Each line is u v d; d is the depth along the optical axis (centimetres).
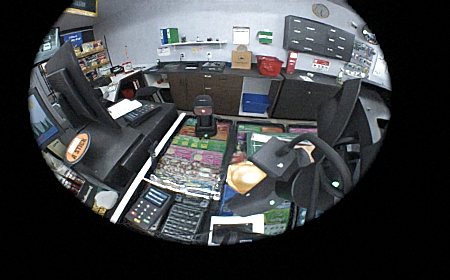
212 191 29.8
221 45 170.5
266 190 9.5
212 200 27.1
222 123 60.8
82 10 40.2
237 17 137.2
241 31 147.4
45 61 31.4
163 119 52.7
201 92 179.6
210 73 156.0
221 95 175.2
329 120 7.0
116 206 18.8
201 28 158.6
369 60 92.4
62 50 16.6
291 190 6.6
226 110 190.9
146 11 148.3
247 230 10.0
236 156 42.8
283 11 113.3
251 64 177.4
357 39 88.2
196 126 50.6
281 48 150.7
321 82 127.4
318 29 100.6
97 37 195.0
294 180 7.3
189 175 35.3
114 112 55.1
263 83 193.2
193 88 178.2
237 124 61.8
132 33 180.2
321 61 140.2
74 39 88.2
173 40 162.0
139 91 165.6
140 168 36.3
